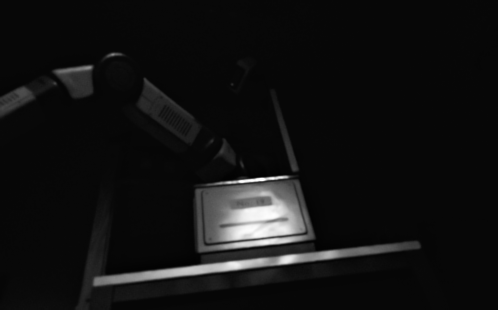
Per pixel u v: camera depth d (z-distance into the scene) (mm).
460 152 2310
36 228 1875
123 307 576
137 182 1469
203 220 769
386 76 2843
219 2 2384
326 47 2648
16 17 2166
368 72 2803
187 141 946
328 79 2800
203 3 2377
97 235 1278
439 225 1780
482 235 1755
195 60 2593
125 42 2458
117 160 1528
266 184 831
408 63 2794
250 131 2682
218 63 2620
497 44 1588
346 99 2922
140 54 2524
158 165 1646
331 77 2794
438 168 2495
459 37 2363
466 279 1562
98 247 1248
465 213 2246
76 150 2275
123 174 1900
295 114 2900
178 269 603
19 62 2255
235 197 806
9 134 776
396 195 2460
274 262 611
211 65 2624
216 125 2660
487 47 1568
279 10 2459
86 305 1113
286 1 2430
